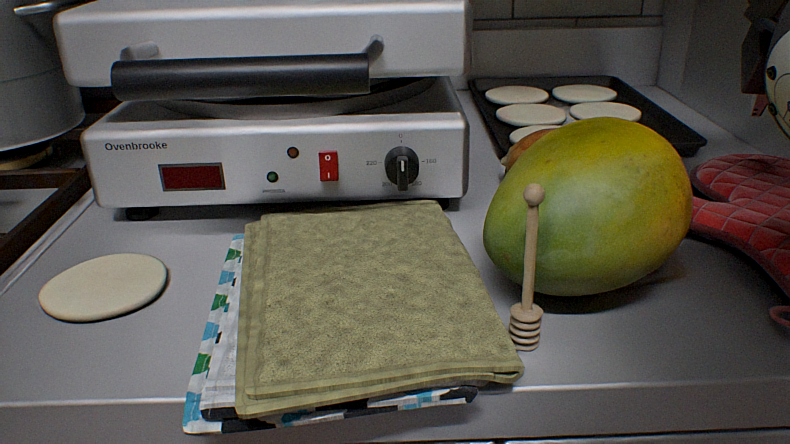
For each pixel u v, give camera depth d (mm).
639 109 852
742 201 529
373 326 385
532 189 356
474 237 540
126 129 538
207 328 422
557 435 386
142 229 569
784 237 469
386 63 511
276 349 368
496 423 380
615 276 400
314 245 481
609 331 416
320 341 374
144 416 371
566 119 830
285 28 497
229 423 352
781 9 424
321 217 527
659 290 459
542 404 374
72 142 908
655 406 377
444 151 546
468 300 413
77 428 375
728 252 507
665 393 373
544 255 393
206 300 461
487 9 958
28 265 514
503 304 448
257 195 560
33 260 522
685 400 376
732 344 400
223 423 352
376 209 537
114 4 527
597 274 396
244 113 548
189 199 560
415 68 514
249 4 500
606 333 414
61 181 669
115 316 440
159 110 587
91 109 928
